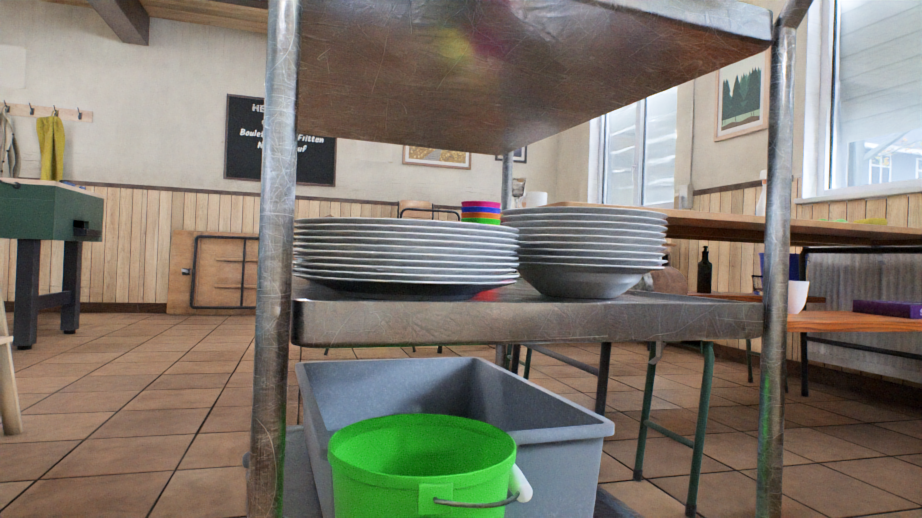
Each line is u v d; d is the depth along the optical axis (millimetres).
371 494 473
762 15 582
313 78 758
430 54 652
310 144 5212
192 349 3169
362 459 601
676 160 4053
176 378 2452
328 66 707
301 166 5188
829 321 1367
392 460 627
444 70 706
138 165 4808
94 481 1351
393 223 501
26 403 1987
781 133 592
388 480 462
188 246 4883
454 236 508
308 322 419
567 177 5741
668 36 575
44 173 4499
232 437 1708
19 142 4553
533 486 720
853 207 2730
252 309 4950
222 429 1777
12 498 1247
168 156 4876
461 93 801
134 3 4398
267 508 404
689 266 3873
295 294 469
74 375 2436
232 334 3792
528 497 528
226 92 5013
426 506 456
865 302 1676
